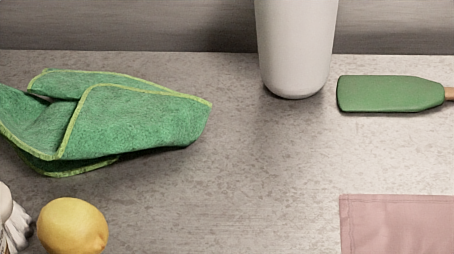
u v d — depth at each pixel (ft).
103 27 3.330
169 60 3.206
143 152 2.824
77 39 3.367
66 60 3.214
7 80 3.125
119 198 2.666
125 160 2.796
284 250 2.498
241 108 2.989
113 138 2.663
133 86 2.869
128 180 2.725
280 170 2.751
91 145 2.637
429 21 3.257
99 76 2.899
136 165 2.777
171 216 2.605
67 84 2.841
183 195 2.672
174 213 2.615
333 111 2.970
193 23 3.303
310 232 2.550
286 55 2.868
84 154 2.636
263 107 2.991
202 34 3.331
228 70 3.155
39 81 2.844
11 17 3.320
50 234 2.376
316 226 2.567
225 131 2.898
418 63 3.173
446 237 2.524
